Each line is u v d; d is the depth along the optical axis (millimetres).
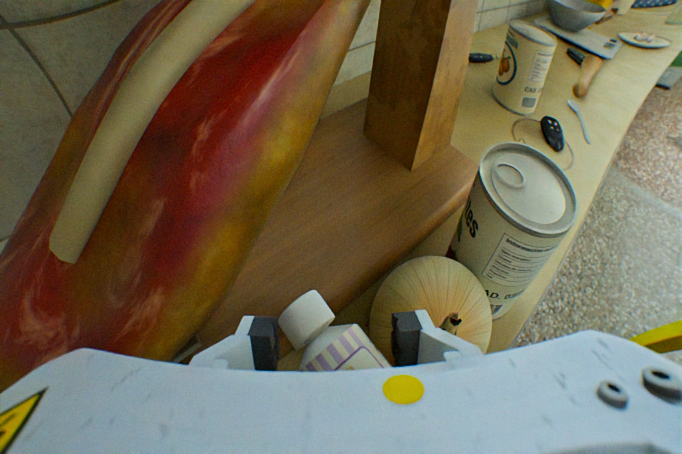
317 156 320
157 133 132
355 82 459
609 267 1235
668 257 1252
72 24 202
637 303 1114
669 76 2378
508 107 420
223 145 121
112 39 230
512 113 421
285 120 133
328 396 75
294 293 233
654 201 1486
